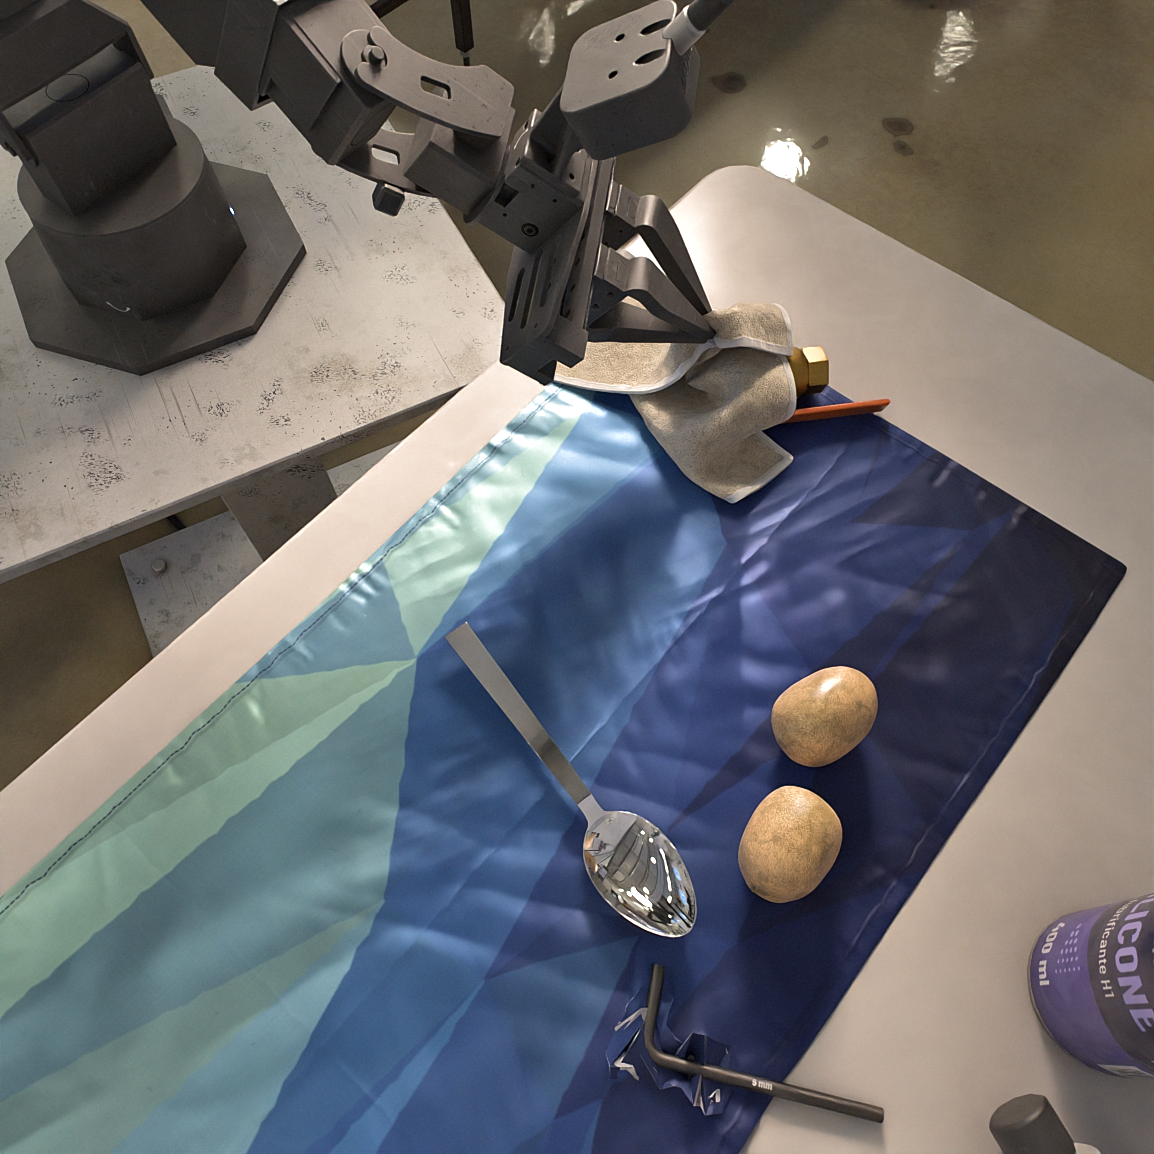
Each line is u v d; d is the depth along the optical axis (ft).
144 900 1.341
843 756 1.444
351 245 2.276
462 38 5.333
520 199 1.335
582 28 6.371
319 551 1.611
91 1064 1.246
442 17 6.422
